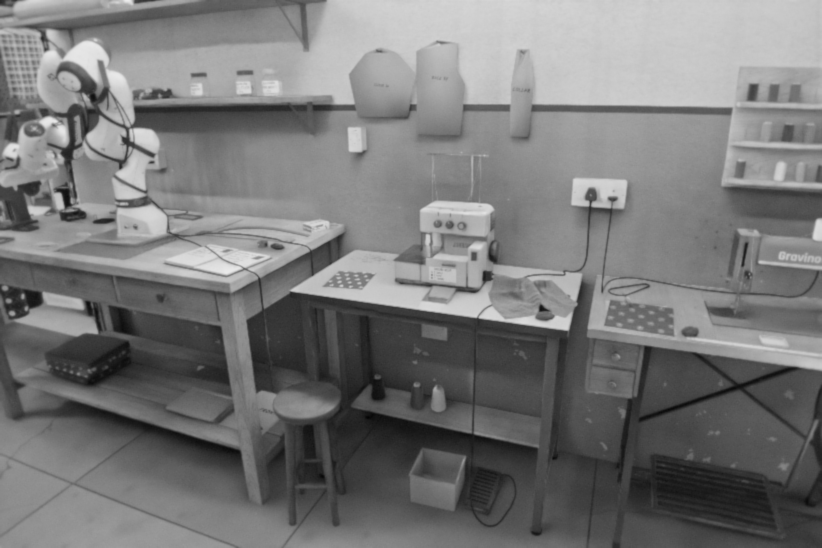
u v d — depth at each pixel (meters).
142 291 1.728
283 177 2.178
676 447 1.922
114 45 2.288
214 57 2.120
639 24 1.551
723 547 1.630
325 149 2.067
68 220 2.264
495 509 1.819
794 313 1.484
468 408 2.092
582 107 1.683
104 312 2.780
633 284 1.735
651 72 1.580
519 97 1.728
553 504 1.834
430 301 1.681
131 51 2.263
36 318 3.398
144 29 2.203
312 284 1.784
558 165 1.767
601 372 1.479
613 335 1.415
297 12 1.932
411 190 1.989
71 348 2.355
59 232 2.107
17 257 1.878
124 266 1.682
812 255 1.341
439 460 1.949
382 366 2.295
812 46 1.411
